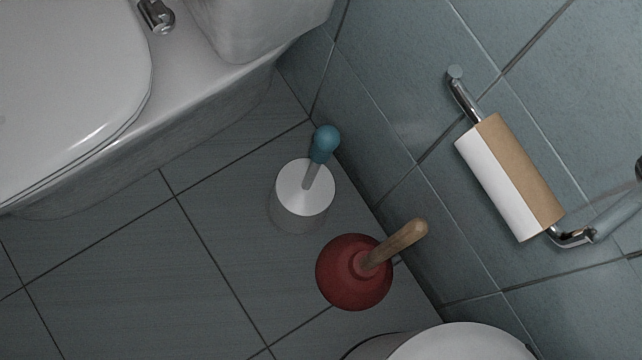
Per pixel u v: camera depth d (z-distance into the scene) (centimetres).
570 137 56.5
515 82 59.7
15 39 71.4
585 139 54.7
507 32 56.7
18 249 110.2
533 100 58.6
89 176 91.5
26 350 106.4
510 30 56.1
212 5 66.3
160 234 114.0
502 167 51.8
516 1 53.2
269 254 115.4
